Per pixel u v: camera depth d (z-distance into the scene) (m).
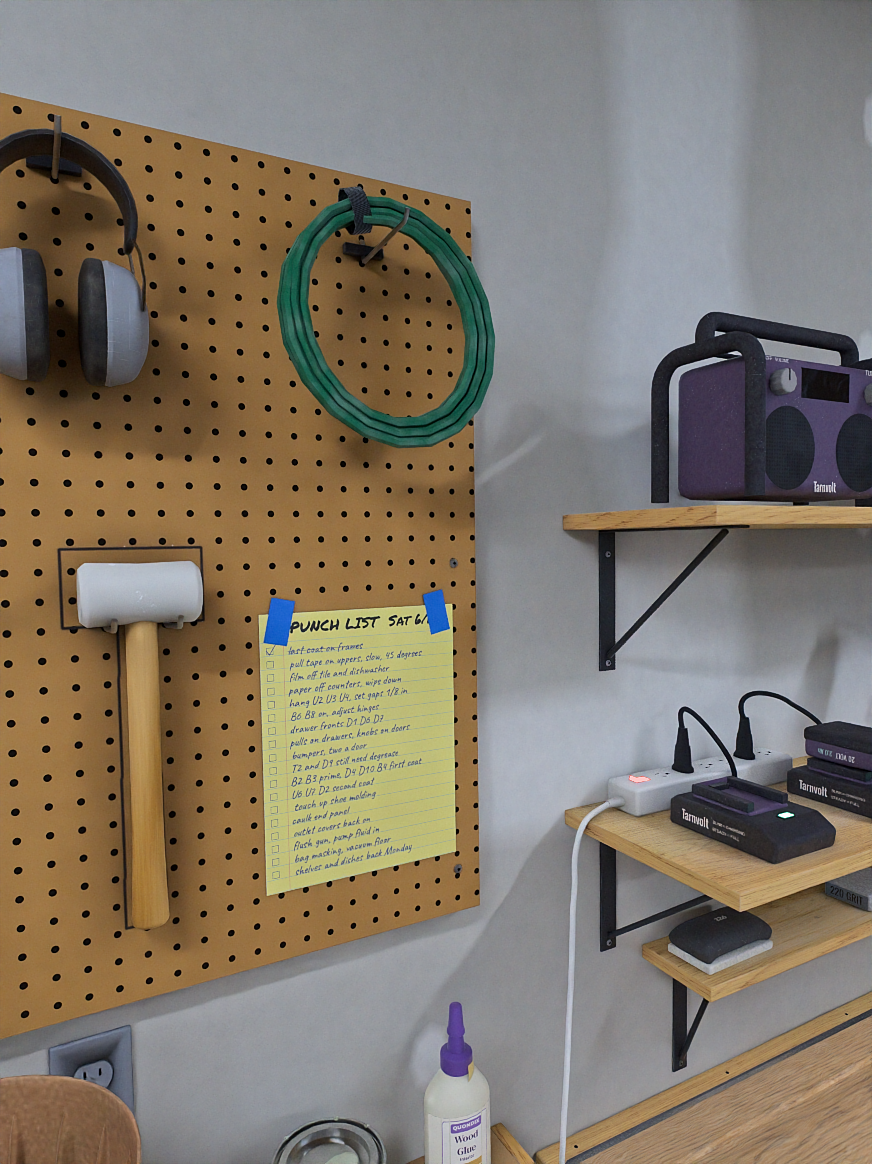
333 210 0.690
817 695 1.194
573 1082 0.991
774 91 1.091
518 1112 0.950
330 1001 0.823
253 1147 0.789
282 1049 0.799
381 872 0.818
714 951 0.965
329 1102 0.827
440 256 0.742
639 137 0.976
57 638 0.660
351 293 0.774
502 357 0.892
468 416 0.753
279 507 0.748
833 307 1.173
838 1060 1.088
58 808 0.666
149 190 0.679
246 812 0.745
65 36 0.665
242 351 0.724
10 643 0.643
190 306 0.700
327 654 0.777
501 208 0.883
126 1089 0.721
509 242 0.890
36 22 0.654
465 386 0.752
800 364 0.814
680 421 0.869
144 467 0.687
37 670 0.653
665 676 1.037
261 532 0.740
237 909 0.745
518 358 0.903
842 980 1.257
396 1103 0.867
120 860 0.692
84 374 0.624
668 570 1.031
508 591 0.910
